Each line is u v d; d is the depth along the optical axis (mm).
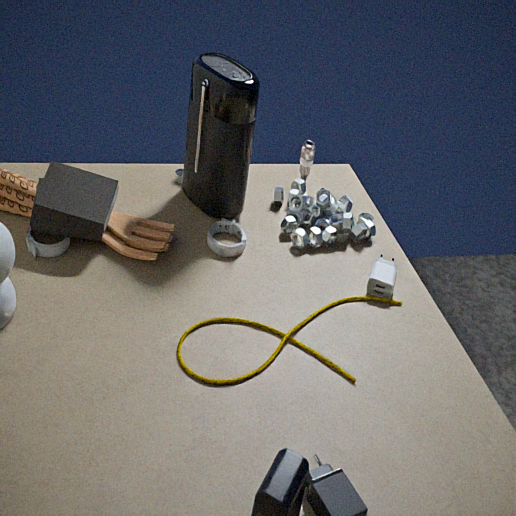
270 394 858
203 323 928
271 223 1135
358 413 857
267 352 912
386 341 964
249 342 920
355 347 945
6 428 763
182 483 745
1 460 733
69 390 815
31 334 871
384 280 1022
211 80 1018
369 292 1036
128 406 810
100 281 964
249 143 1062
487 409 897
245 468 771
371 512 755
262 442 801
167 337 904
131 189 1145
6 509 693
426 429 856
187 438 789
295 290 1016
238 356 898
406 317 1009
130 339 891
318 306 997
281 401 852
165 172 1199
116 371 847
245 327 941
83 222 979
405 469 805
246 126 1039
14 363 832
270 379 877
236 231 1087
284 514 636
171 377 854
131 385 834
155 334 904
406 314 1015
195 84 1046
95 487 725
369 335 968
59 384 819
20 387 807
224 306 966
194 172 1104
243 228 1112
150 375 851
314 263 1072
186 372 863
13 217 1041
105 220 976
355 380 892
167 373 857
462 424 871
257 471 771
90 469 740
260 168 1259
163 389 837
